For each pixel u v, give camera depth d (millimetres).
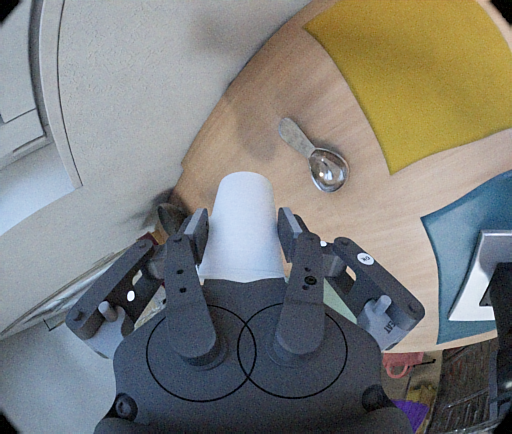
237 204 128
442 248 151
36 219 178
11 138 87
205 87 236
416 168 148
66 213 257
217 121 303
